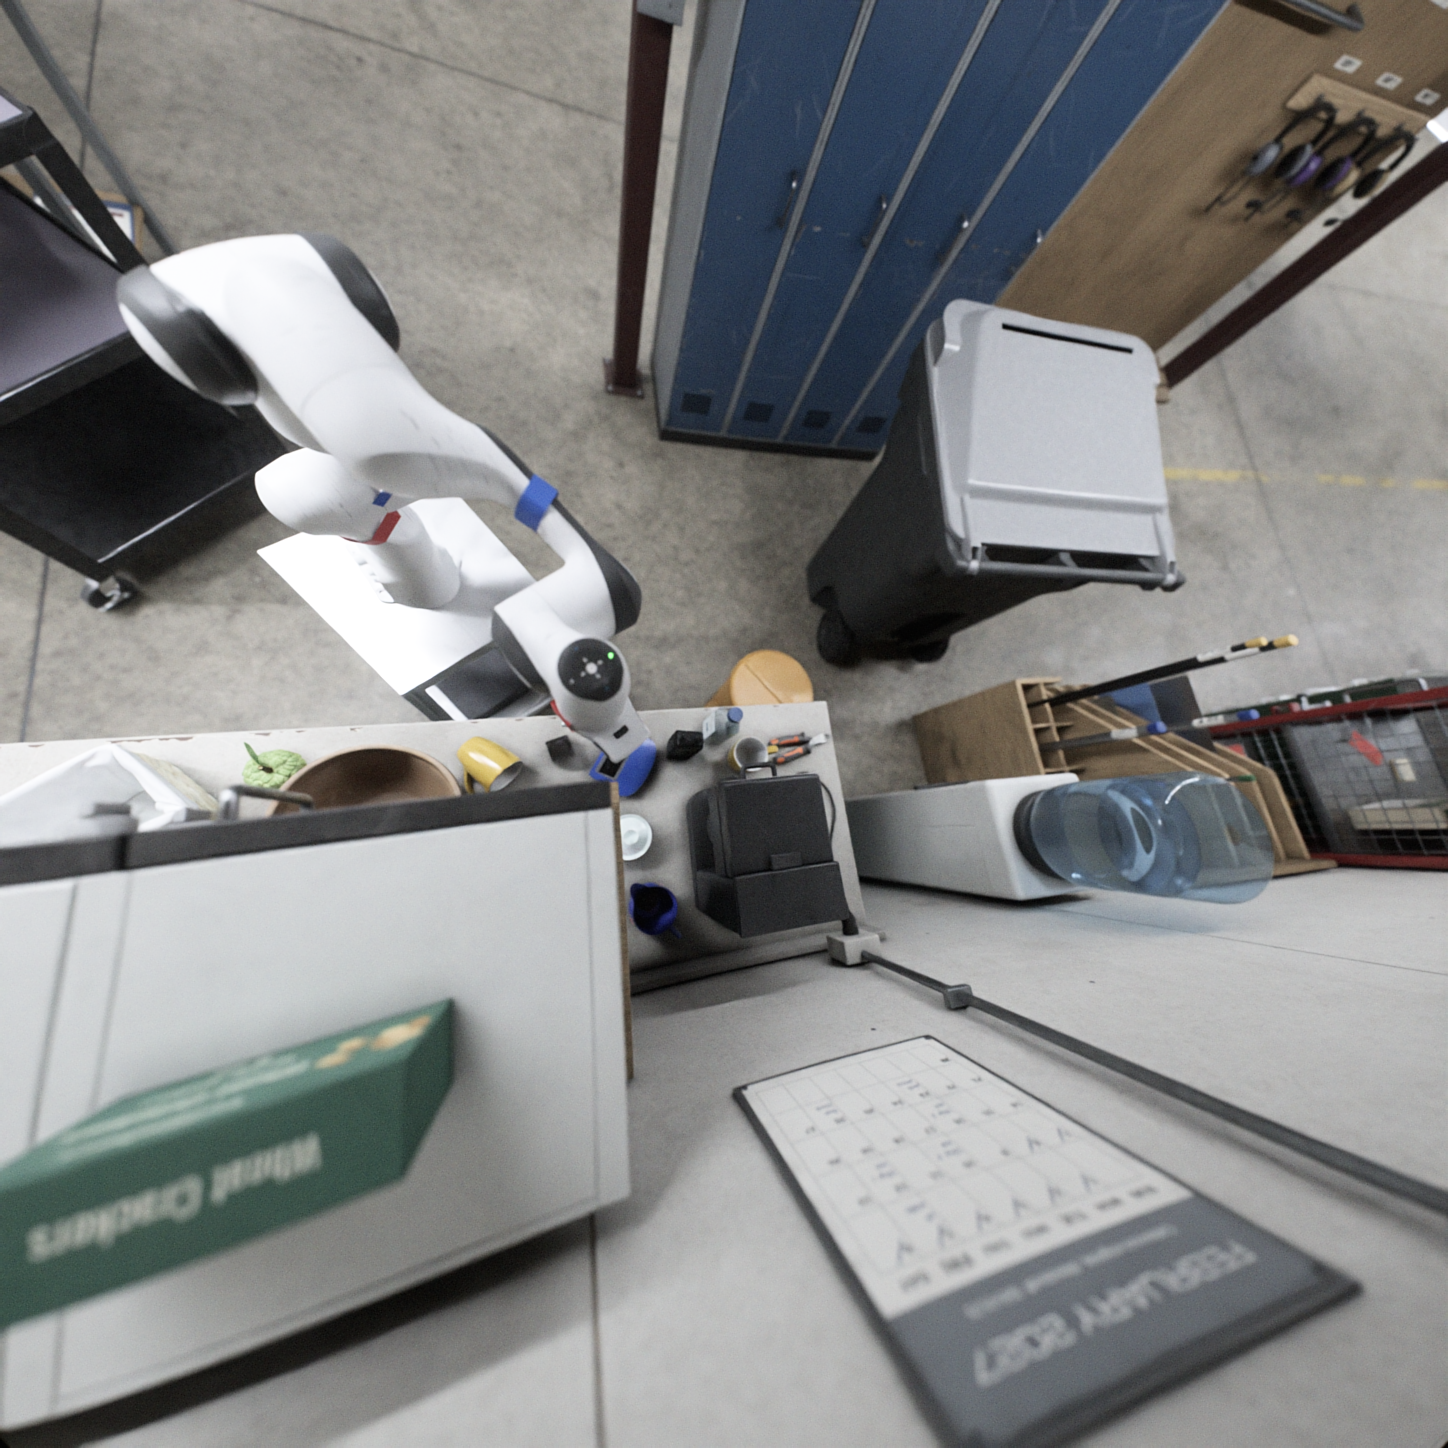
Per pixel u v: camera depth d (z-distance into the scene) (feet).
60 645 5.821
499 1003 1.511
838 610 7.796
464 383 7.722
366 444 1.661
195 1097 1.168
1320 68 6.556
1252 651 5.030
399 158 8.257
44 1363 1.185
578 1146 1.493
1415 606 12.777
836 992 3.073
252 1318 1.275
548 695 6.514
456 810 1.595
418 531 3.264
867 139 5.309
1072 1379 1.050
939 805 5.372
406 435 1.684
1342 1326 1.133
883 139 5.329
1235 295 13.832
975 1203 1.458
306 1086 1.073
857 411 8.402
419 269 7.938
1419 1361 1.054
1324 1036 2.257
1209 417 12.518
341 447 1.676
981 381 5.136
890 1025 2.578
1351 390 14.198
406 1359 1.295
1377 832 5.880
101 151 5.920
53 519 5.521
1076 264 8.238
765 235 5.911
